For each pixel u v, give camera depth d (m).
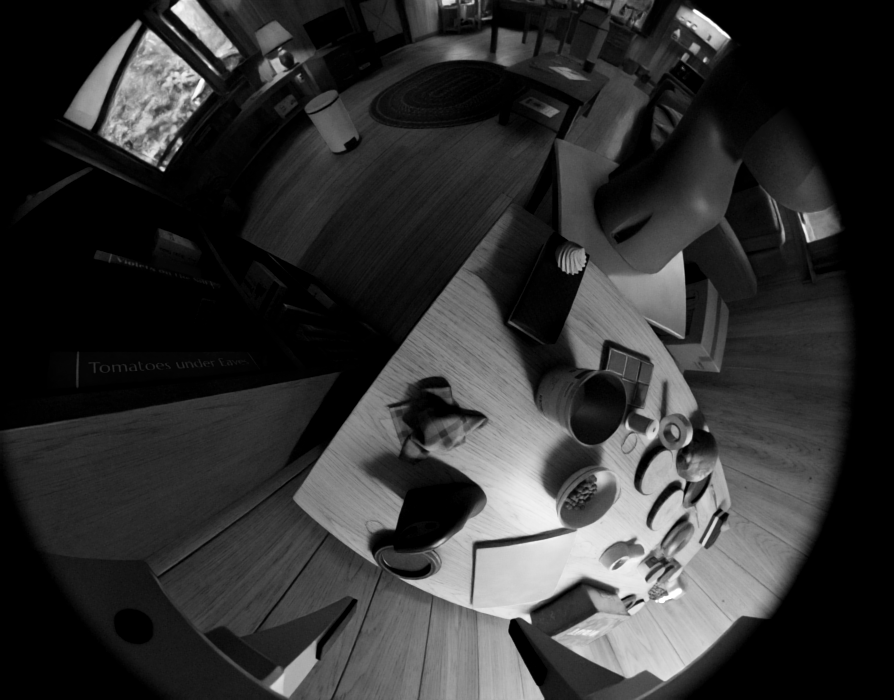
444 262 0.969
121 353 0.057
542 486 0.208
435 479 0.230
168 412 0.066
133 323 0.115
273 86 0.656
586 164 0.276
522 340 0.217
